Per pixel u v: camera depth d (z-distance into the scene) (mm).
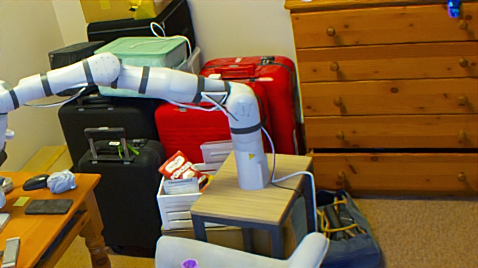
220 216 1876
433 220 2433
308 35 2463
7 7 3239
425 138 2435
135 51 2602
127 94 2661
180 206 2381
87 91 2832
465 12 2086
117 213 2761
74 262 2982
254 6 3012
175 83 1804
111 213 2779
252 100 1776
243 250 2384
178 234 2454
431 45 2223
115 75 1805
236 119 1807
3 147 1992
